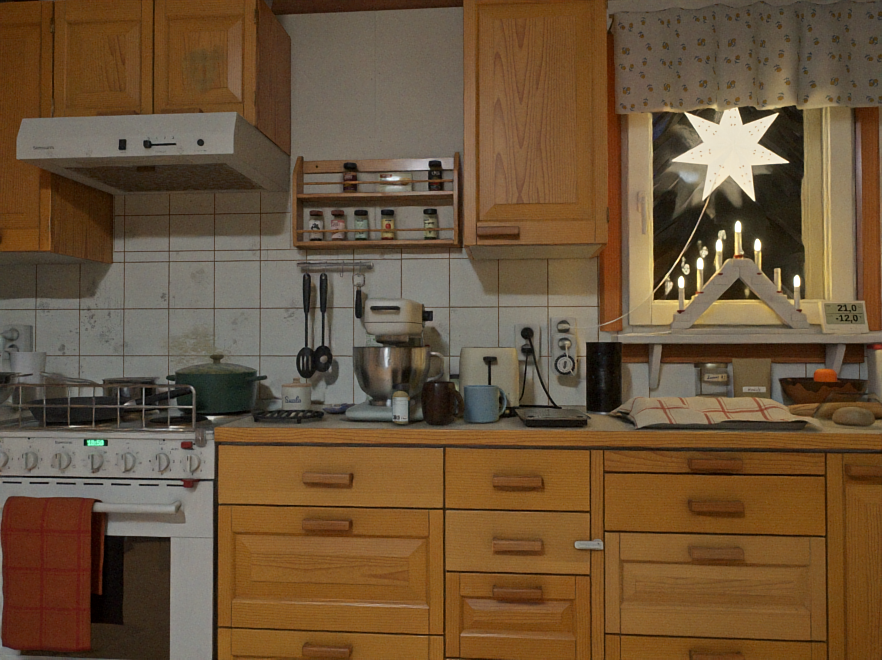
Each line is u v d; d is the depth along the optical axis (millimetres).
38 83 2017
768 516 1554
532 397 2181
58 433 1698
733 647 1556
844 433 1529
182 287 2291
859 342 1983
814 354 2092
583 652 1586
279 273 2262
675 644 1567
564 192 1867
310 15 2269
